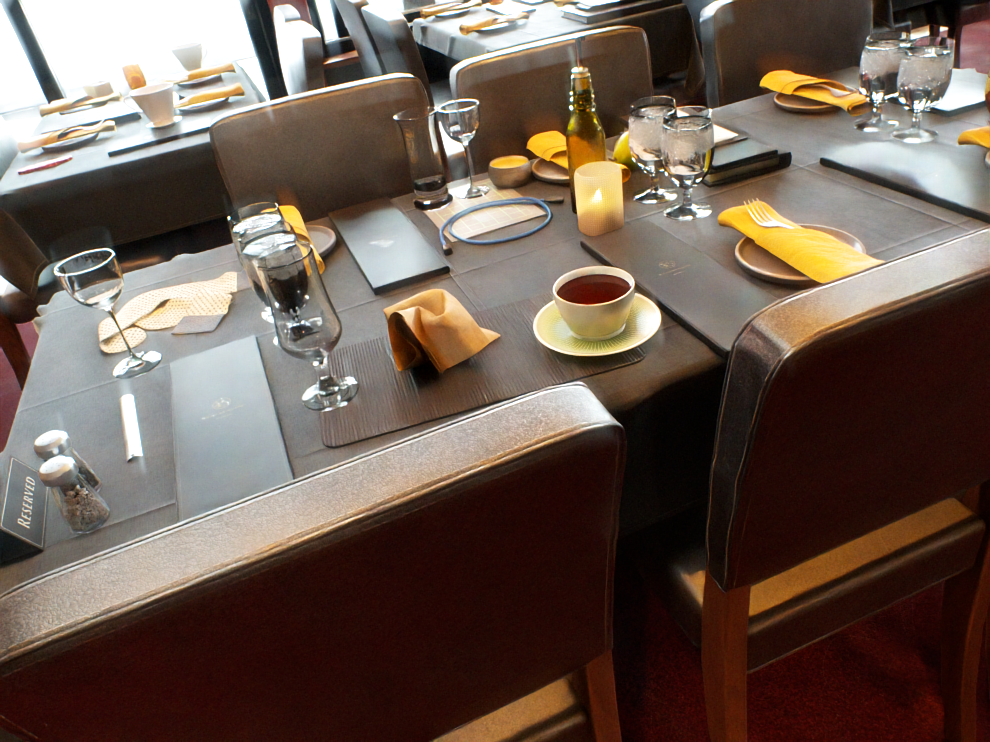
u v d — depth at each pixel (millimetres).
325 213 1567
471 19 3094
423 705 661
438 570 536
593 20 2622
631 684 1334
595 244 1118
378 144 1546
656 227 1136
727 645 856
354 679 584
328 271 1209
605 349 878
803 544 792
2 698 434
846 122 1430
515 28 2774
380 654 577
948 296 586
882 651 1316
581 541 605
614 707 820
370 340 997
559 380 857
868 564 922
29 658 421
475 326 889
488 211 1315
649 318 916
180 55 2860
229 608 461
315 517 468
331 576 484
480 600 592
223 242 2377
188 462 814
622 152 1345
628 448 869
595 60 1597
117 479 828
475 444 505
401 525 481
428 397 867
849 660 1311
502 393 852
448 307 884
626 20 2620
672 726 1260
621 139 1355
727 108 1609
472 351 883
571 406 531
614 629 1433
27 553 748
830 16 1746
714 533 775
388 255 1195
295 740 606
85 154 2118
